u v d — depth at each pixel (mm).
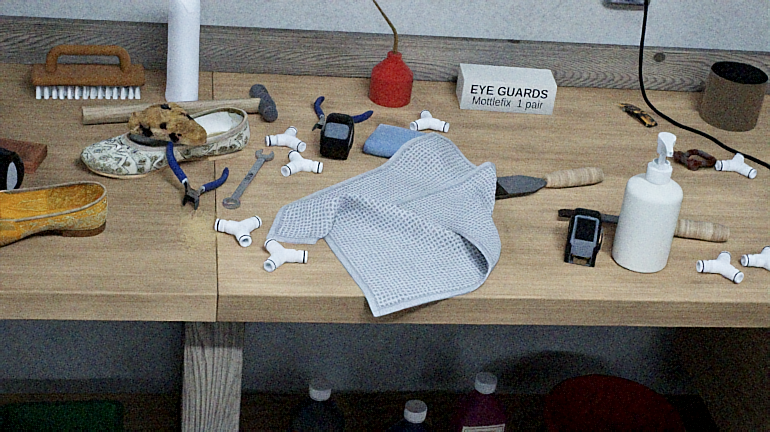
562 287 1718
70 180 1832
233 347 1716
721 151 2137
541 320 1708
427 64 2248
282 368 2571
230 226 1737
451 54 2244
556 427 2362
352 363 2587
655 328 2640
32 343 2465
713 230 1853
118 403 2298
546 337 2616
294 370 2577
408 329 2562
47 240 1689
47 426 2293
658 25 2293
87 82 2043
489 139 2087
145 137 1923
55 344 2473
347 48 2213
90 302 1604
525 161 2031
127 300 1610
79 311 1609
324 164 1953
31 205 1724
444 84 2260
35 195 1725
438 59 2245
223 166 1915
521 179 1947
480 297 1677
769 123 2257
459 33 2252
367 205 1778
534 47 2257
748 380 2190
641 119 2204
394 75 2130
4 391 2514
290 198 1852
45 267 1633
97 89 2073
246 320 1648
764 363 2132
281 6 2185
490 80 2158
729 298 1737
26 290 1586
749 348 2189
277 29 2192
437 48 2235
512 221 1860
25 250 1662
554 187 1956
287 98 2144
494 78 2167
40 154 1856
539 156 2052
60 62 2160
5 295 1584
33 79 2023
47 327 2451
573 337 2625
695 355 2415
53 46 2144
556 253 1793
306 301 1645
